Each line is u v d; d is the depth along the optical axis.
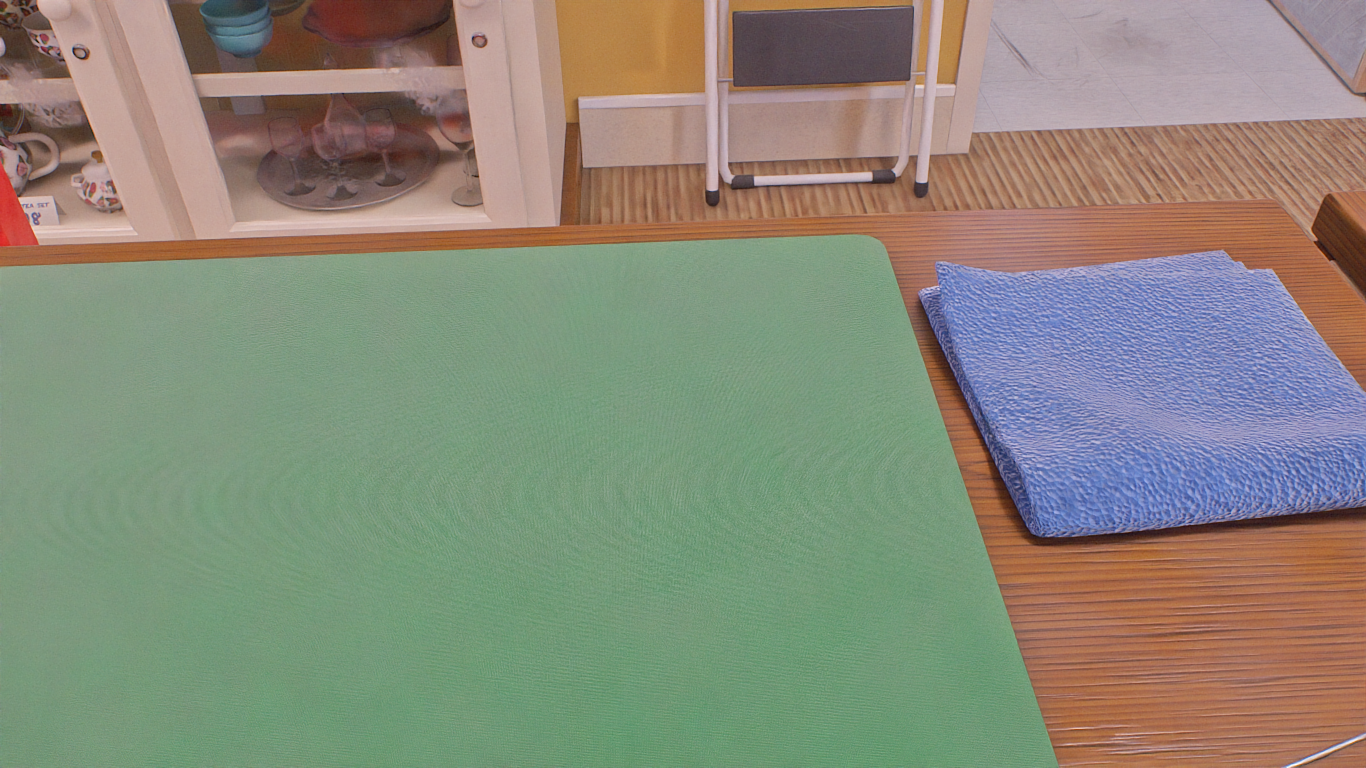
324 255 0.529
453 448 0.428
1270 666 0.352
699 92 2.185
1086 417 0.418
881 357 0.466
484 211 1.825
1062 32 2.730
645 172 2.252
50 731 0.337
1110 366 0.450
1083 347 0.459
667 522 0.397
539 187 1.808
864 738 0.331
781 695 0.343
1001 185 2.193
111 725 0.339
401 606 0.371
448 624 0.365
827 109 2.212
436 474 0.417
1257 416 0.424
